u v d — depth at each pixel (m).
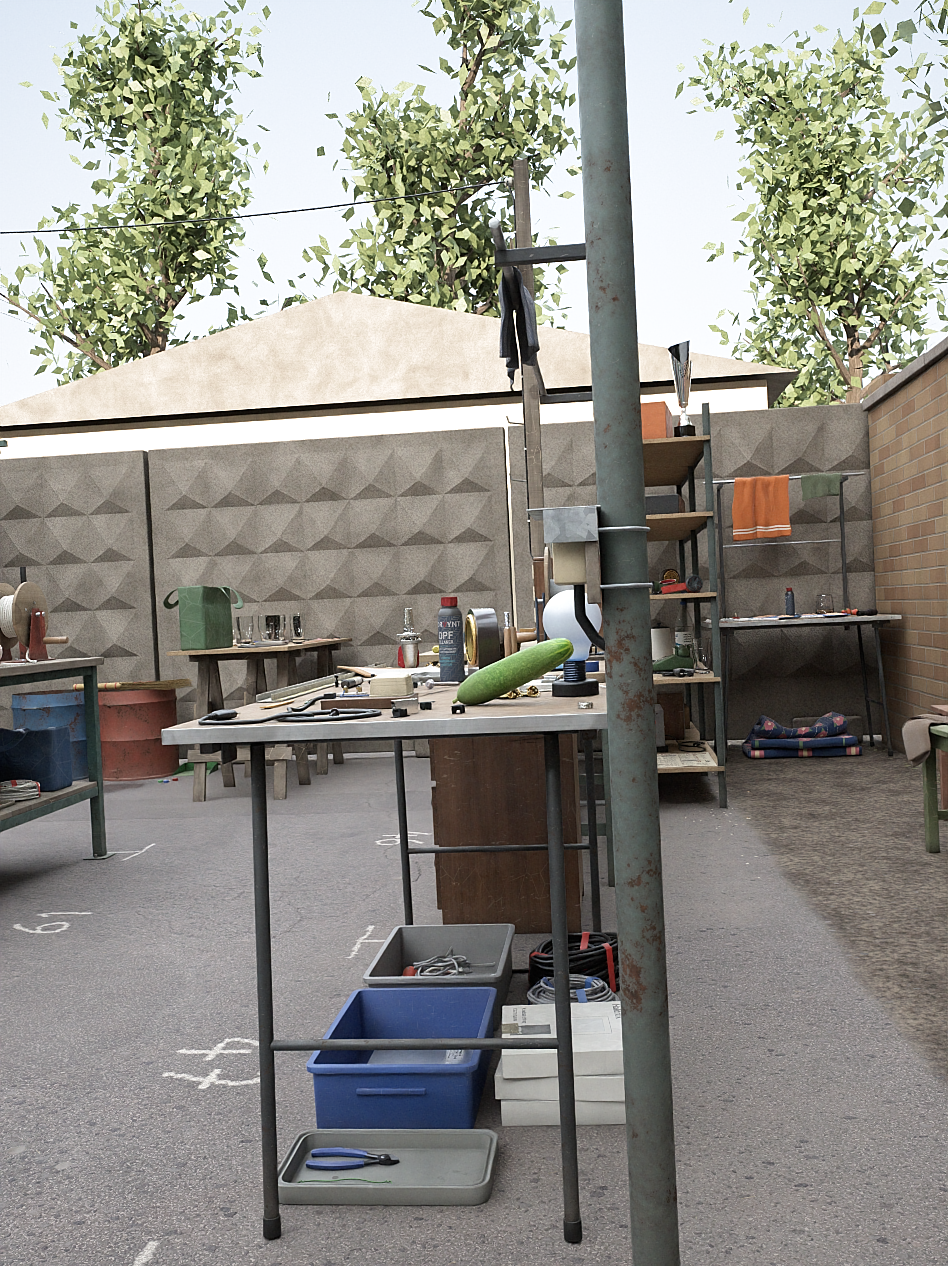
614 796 1.411
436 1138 1.870
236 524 7.005
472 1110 1.933
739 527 6.429
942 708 4.219
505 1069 1.937
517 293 1.891
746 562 6.674
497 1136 1.845
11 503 7.141
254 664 6.566
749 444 6.663
